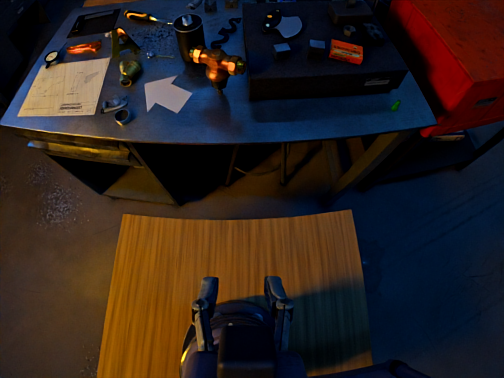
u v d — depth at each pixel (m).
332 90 0.544
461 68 0.482
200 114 0.592
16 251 1.010
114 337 0.341
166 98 0.641
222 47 0.751
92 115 0.632
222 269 0.443
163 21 0.866
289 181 1.183
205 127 0.564
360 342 0.260
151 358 0.306
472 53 0.491
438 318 0.481
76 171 0.971
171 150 1.012
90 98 0.677
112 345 0.327
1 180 1.356
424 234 0.781
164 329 0.354
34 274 0.922
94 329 0.733
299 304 0.356
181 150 1.198
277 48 0.560
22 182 1.344
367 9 0.601
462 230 0.707
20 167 1.428
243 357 0.054
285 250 0.450
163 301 0.402
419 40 0.675
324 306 0.339
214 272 0.440
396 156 0.785
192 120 0.583
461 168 0.902
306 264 0.416
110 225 1.132
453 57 0.514
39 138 0.644
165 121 0.592
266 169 1.257
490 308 0.396
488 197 0.750
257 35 0.639
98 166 1.154
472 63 0.469
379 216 0.927
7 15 1.966
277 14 0.658
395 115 0.485
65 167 0.902
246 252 0.463
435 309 0.515
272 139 0.515
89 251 1.029
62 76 0.761
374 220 0.922
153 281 0.437
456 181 0.894
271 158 1.298
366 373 0.147
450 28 0.578
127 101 0.653
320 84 0.533
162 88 0.667
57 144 0.708
